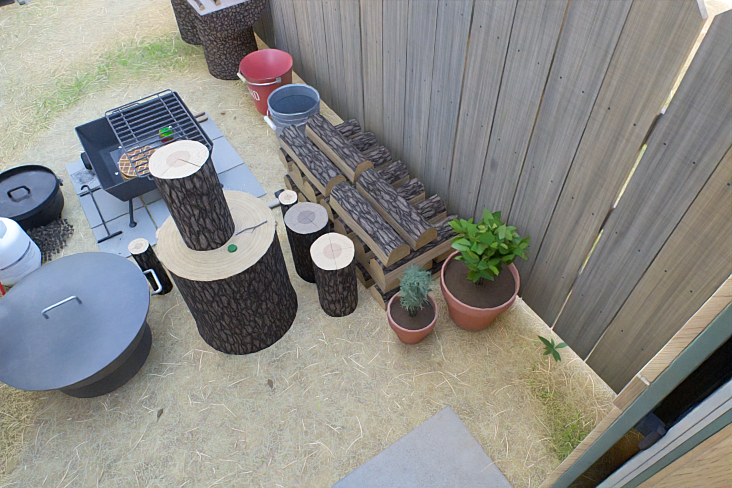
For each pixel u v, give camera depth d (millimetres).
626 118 1173
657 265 1288
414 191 1980
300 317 1913
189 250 1546
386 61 1958
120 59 3027
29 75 2947
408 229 1775
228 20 2509
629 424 667
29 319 1614
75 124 2662
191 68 2950
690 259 1198
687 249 1192
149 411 1703
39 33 3233
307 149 2011
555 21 1219
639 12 1036
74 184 2373
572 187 1417
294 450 1616
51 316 1615
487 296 1712
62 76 2933
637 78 1105
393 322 1716
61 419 1697
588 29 1153
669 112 1078
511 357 1794
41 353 1542
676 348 614
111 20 3314
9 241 1884
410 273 1602
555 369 1762
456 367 1776
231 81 2861
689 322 601
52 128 2644
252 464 1594
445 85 1703
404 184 1991
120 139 2348
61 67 2991
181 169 1329
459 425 1648
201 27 2663
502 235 1537
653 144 1144
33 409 1720
